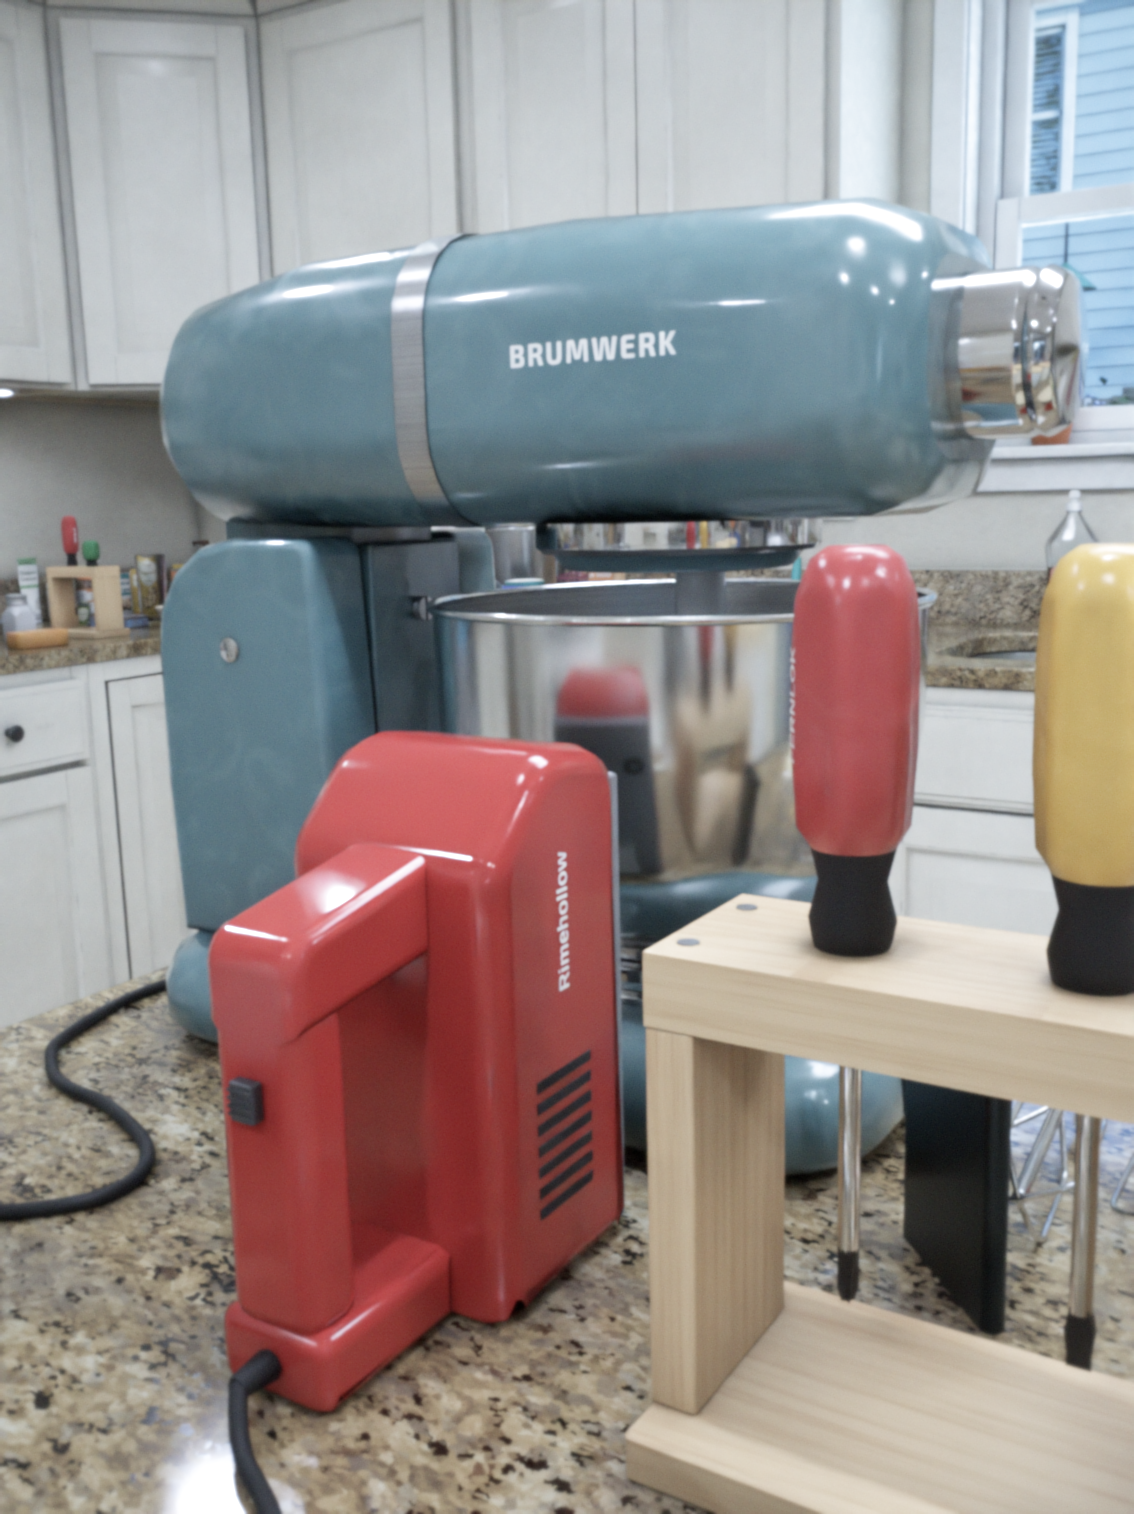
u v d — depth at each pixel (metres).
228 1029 0.396
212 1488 0.376
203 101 2.958
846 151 2.392
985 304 0.506
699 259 0.513
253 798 0.677
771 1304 0.418
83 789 2.673
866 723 0.339
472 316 0.561
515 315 0.550
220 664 0.674
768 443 0.510
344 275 0.605
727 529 0.556
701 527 0.554
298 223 2.982
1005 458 2.573
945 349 0.512
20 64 2.818
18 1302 0.467
